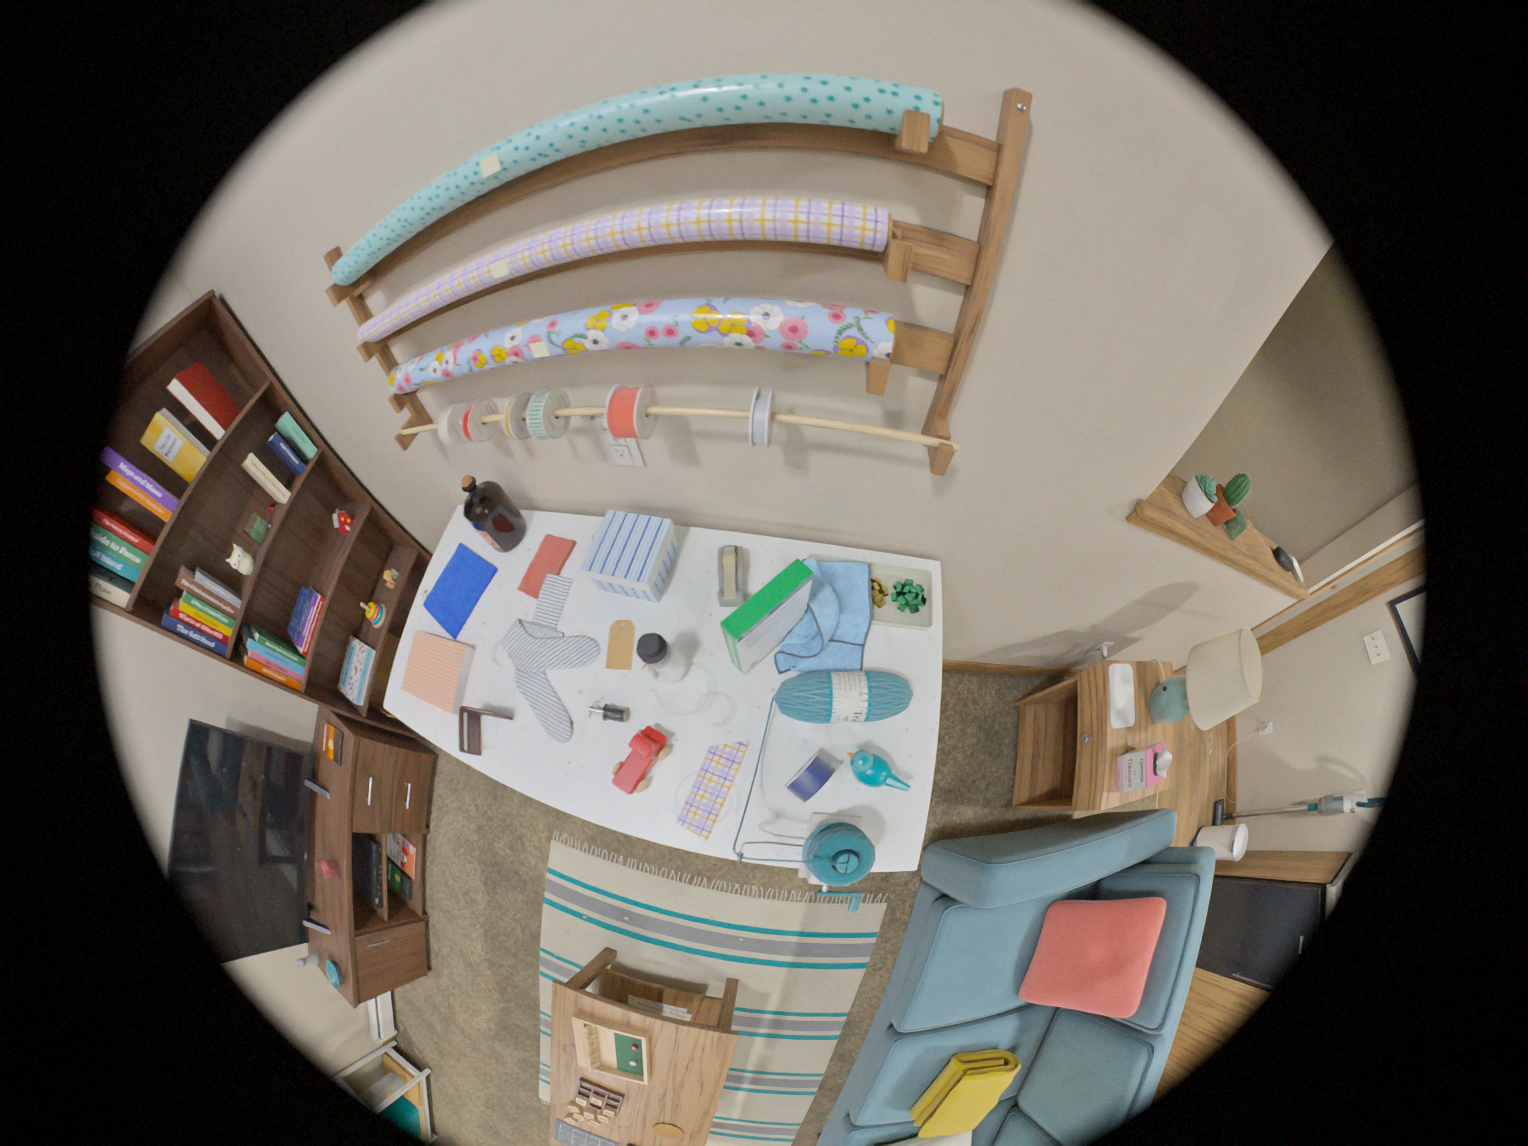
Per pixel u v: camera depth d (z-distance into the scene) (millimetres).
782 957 884
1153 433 339
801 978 826
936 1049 349
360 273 191
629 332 343
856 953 873
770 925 961
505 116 112
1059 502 544
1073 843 580
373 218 155
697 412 453
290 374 357
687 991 787
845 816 537
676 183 240
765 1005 753
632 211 226
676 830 539
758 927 958
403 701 614
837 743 606
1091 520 552
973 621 1014
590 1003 485
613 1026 433
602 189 238
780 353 442
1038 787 1085
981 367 386
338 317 286
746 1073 514
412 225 162
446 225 215
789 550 775
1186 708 548
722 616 715
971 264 259
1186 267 116
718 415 452
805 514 734
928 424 467
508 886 963
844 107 112
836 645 670
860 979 802
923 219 241
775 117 133
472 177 138
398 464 747
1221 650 428
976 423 466
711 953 895
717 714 634
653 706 640
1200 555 490
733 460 636
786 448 593
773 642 646
